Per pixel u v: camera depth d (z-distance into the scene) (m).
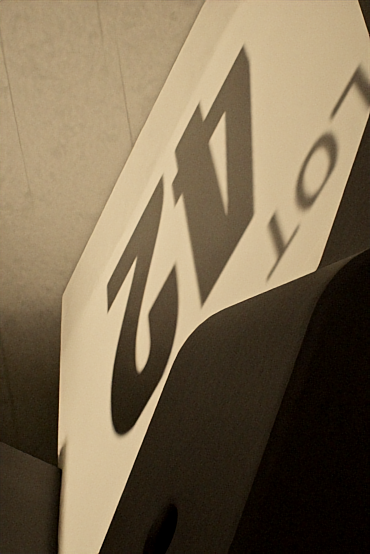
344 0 0.091
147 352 0.113
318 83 0.091
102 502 0.110
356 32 0.086
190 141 0.125
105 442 0.117
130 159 0.156
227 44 0.124
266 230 0.091
